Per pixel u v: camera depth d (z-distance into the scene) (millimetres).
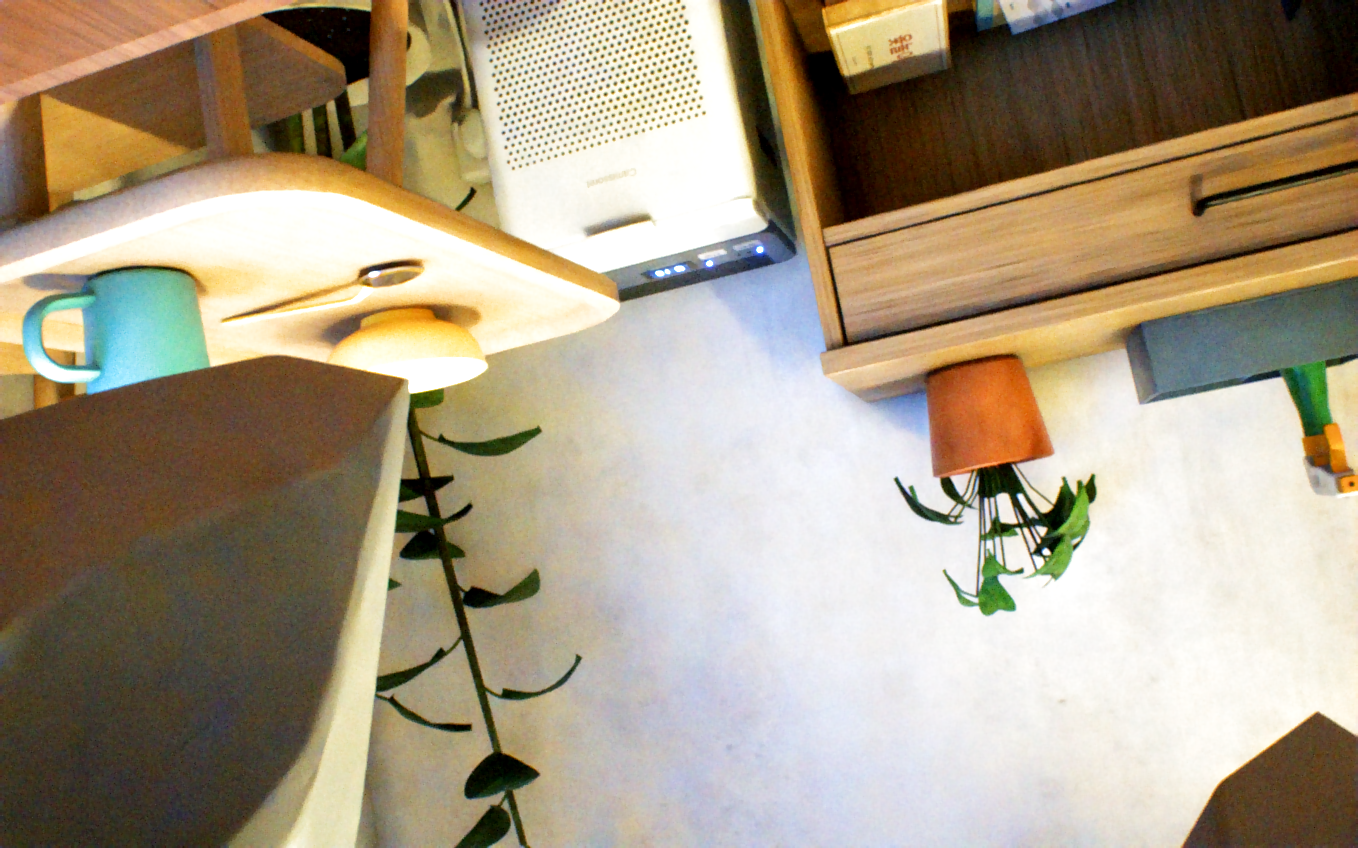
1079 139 1374
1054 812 1336
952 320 1118
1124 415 1347
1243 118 1326
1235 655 1296
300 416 90
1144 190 1076
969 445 1190
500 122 1261
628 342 1522
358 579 100
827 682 1418
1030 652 1356
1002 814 1351
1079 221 1090
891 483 1415
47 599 60
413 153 1632
